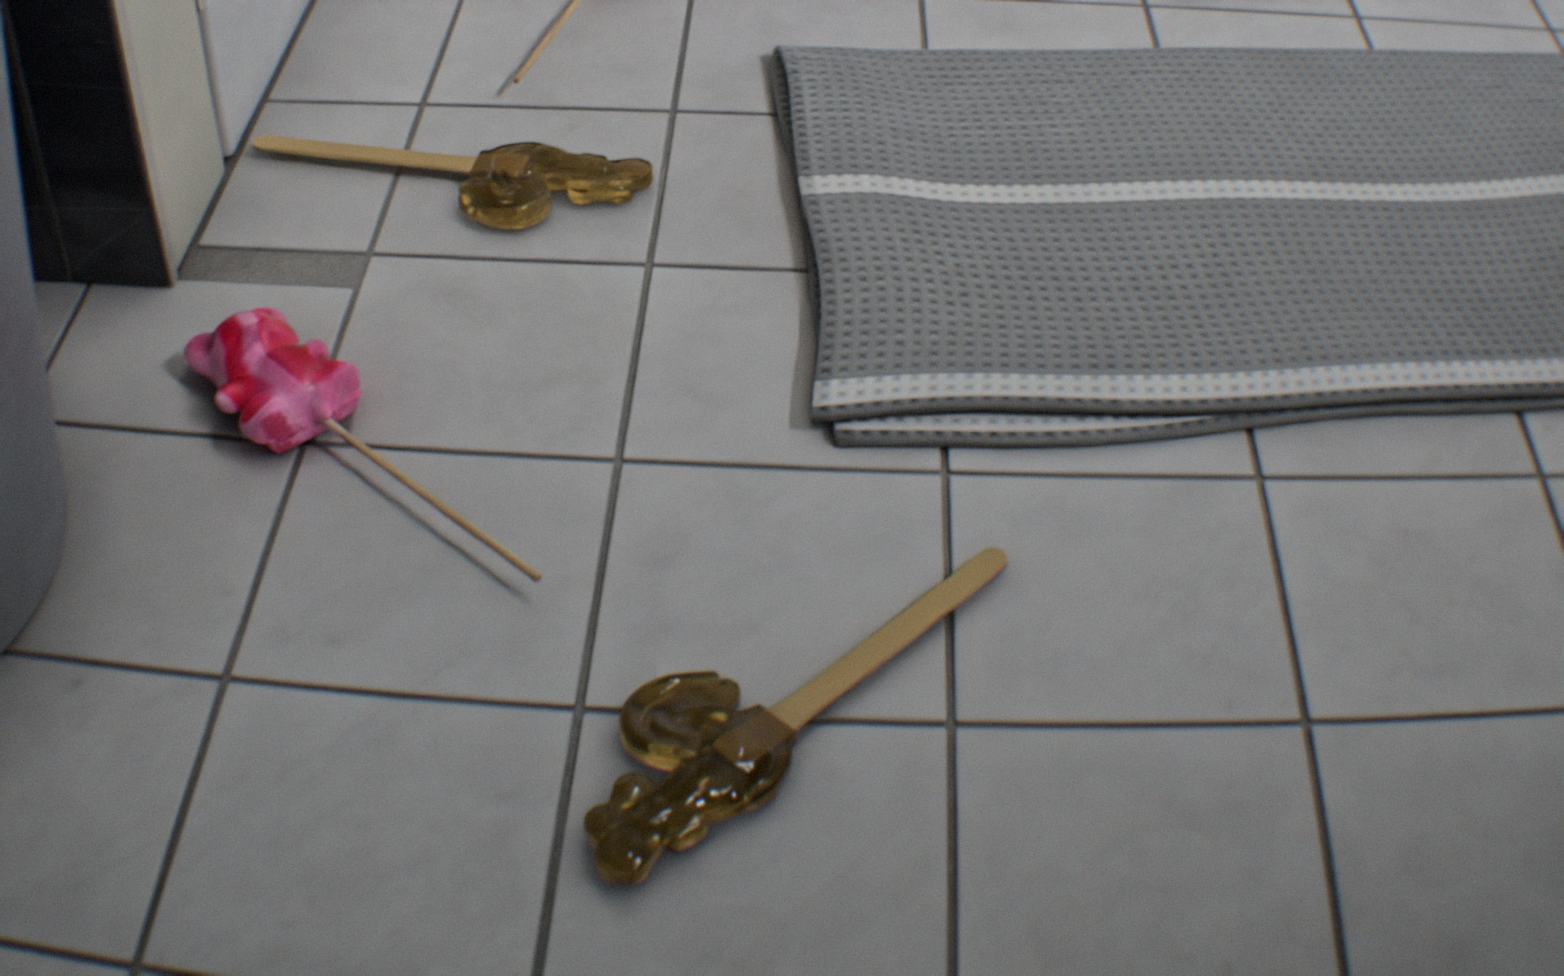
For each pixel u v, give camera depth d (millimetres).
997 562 542
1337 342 616
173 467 594
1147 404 593
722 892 456
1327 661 509
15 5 606
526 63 776
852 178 704
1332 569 539
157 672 522
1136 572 544
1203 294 646
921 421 599
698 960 438
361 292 670
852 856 464
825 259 664
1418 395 591
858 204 690
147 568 556
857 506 574
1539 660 500
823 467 590
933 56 788
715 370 630
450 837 472
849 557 556
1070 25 817
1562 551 537
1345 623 520
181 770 490
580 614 540
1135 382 602
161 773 489
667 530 568
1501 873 437
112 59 616
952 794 481
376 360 638
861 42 808
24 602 527
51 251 669
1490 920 425
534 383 627
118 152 638
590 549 562
